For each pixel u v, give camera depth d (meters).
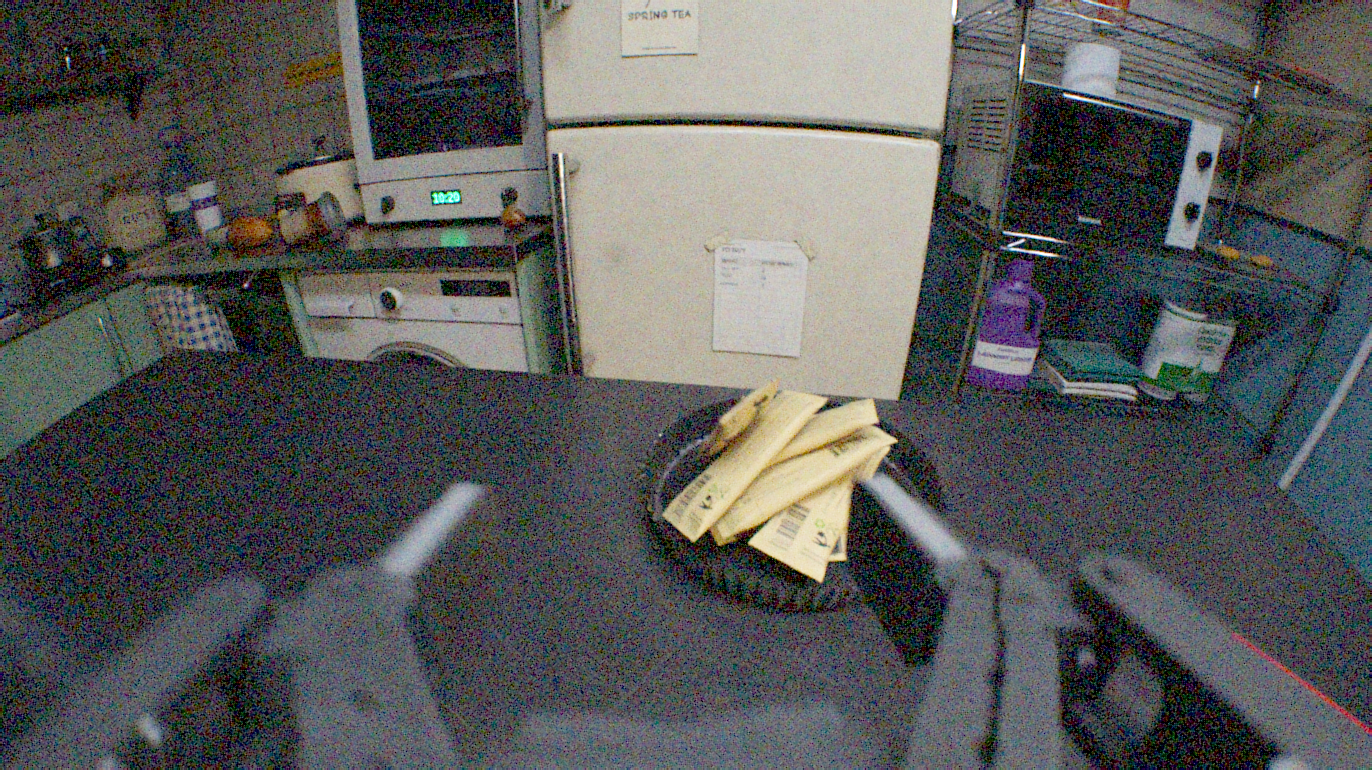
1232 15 0.766
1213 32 0.804
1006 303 0.956
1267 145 0.841
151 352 1.052
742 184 0.667
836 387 0.790
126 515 0.406
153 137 1.250
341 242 0.916
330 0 1.104
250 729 0.054
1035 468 0.514
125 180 1.065
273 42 1.175
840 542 0.418
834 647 0.342
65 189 0.976
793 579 0.397
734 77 0.600
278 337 1.522
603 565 0.411
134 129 1.169
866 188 0.641
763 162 0.648
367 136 0.911
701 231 0.708
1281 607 0.307
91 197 1.073
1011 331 0.977
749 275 0.725
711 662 0.334
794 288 0.724
